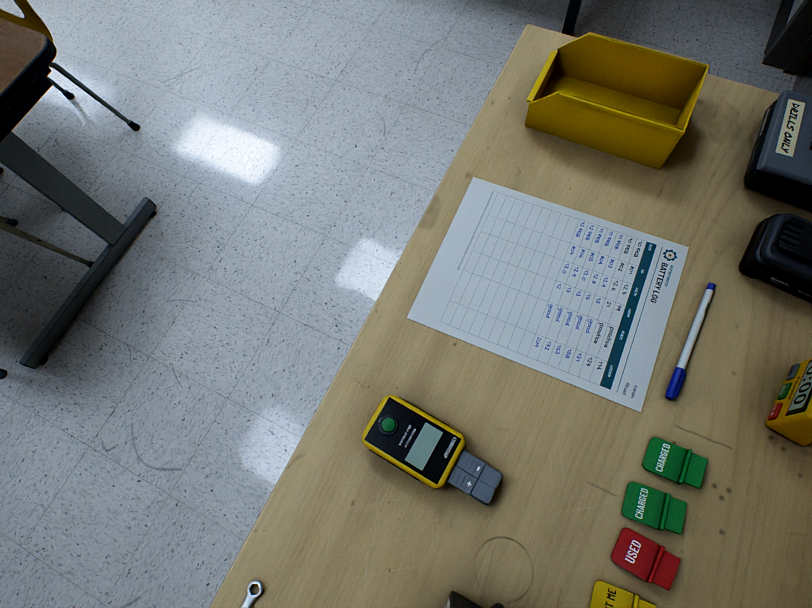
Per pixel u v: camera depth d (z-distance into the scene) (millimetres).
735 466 512
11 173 1890
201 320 1608
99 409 1527
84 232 1766
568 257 610
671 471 508
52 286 1697
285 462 1426
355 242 1666
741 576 477
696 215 617
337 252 1658
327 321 1572
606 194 638
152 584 1339
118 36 2114
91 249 1738
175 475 1437
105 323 1631
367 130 1831
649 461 517
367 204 1716
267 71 1975
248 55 2015
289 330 1571
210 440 1466
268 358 1543
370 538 515
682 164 645
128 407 1522
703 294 580
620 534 496
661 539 494
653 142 610
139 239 1738
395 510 522
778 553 482
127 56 2067
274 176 1789
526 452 533
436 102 1853
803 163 577
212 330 1592
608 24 1924
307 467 545
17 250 1761
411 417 528
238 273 1659
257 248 1688
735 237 603
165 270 1685
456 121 1814
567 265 606
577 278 599
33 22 1511
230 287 1642
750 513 496
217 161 1834
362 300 1589
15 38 1067
